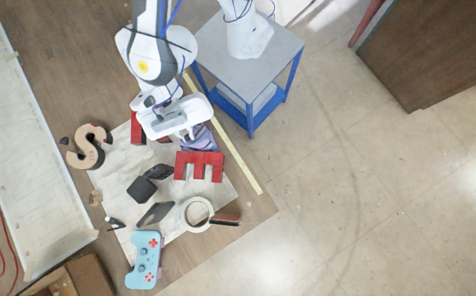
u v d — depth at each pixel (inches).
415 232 54.96
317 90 63.91
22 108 32.05
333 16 68.67
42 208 28.90
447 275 52.74
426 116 60.78
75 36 34.40
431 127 60.09
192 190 28.57
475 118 60.01
